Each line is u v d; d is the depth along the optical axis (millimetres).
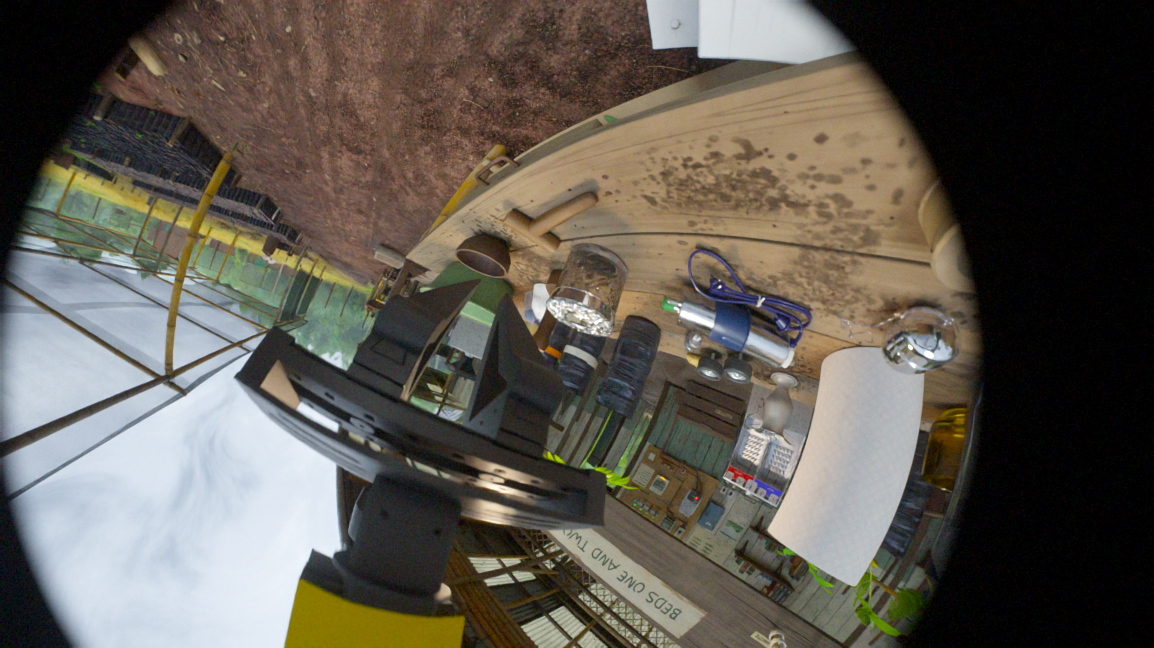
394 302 73
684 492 1948
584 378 515
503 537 3861
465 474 91
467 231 374
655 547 318
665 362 2115
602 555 404
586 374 514
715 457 1786
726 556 1099
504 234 340
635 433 9990
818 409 70
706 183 73
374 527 52
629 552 358
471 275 530
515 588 2372
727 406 1557
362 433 84
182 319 1345
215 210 1231
